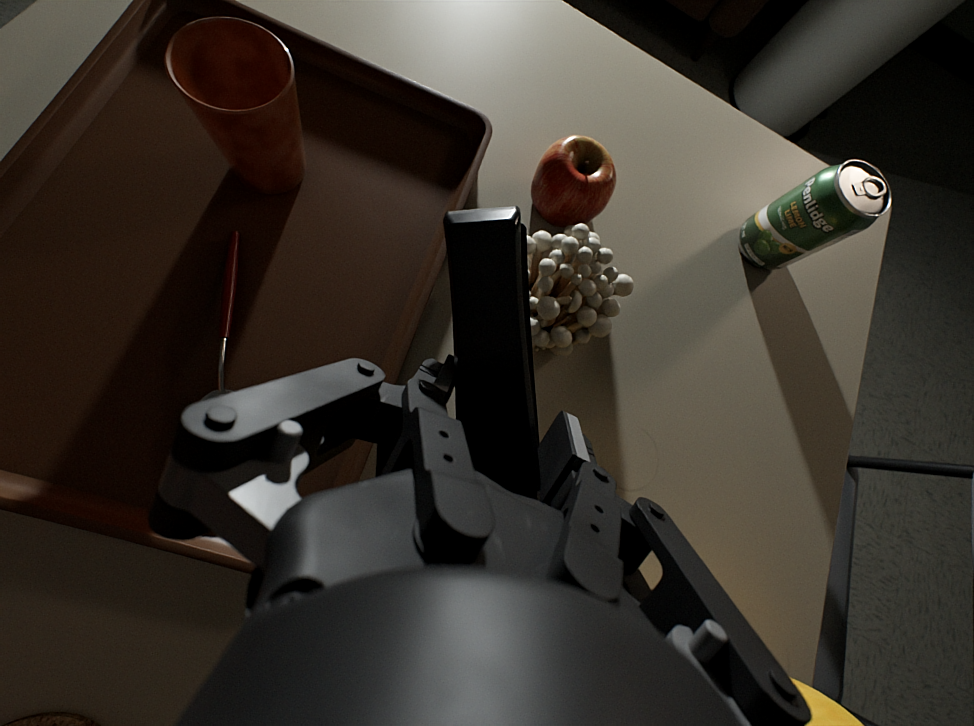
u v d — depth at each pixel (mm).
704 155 506
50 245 328
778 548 404
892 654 1211
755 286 475
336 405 108
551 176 384
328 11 439
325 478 330
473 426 152
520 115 461
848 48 1286
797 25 1368
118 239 339
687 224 475
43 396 304
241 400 89
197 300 341
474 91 455
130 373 318
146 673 283
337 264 373
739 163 515
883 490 1340
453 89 450
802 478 428
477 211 153
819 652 693
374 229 388
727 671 93
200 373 329
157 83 377
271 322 349
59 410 304
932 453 1417
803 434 441
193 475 78
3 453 291
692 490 399
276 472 87
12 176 324
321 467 331
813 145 1660
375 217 391
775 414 439
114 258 335
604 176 383
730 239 483
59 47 370
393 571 50
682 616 106
